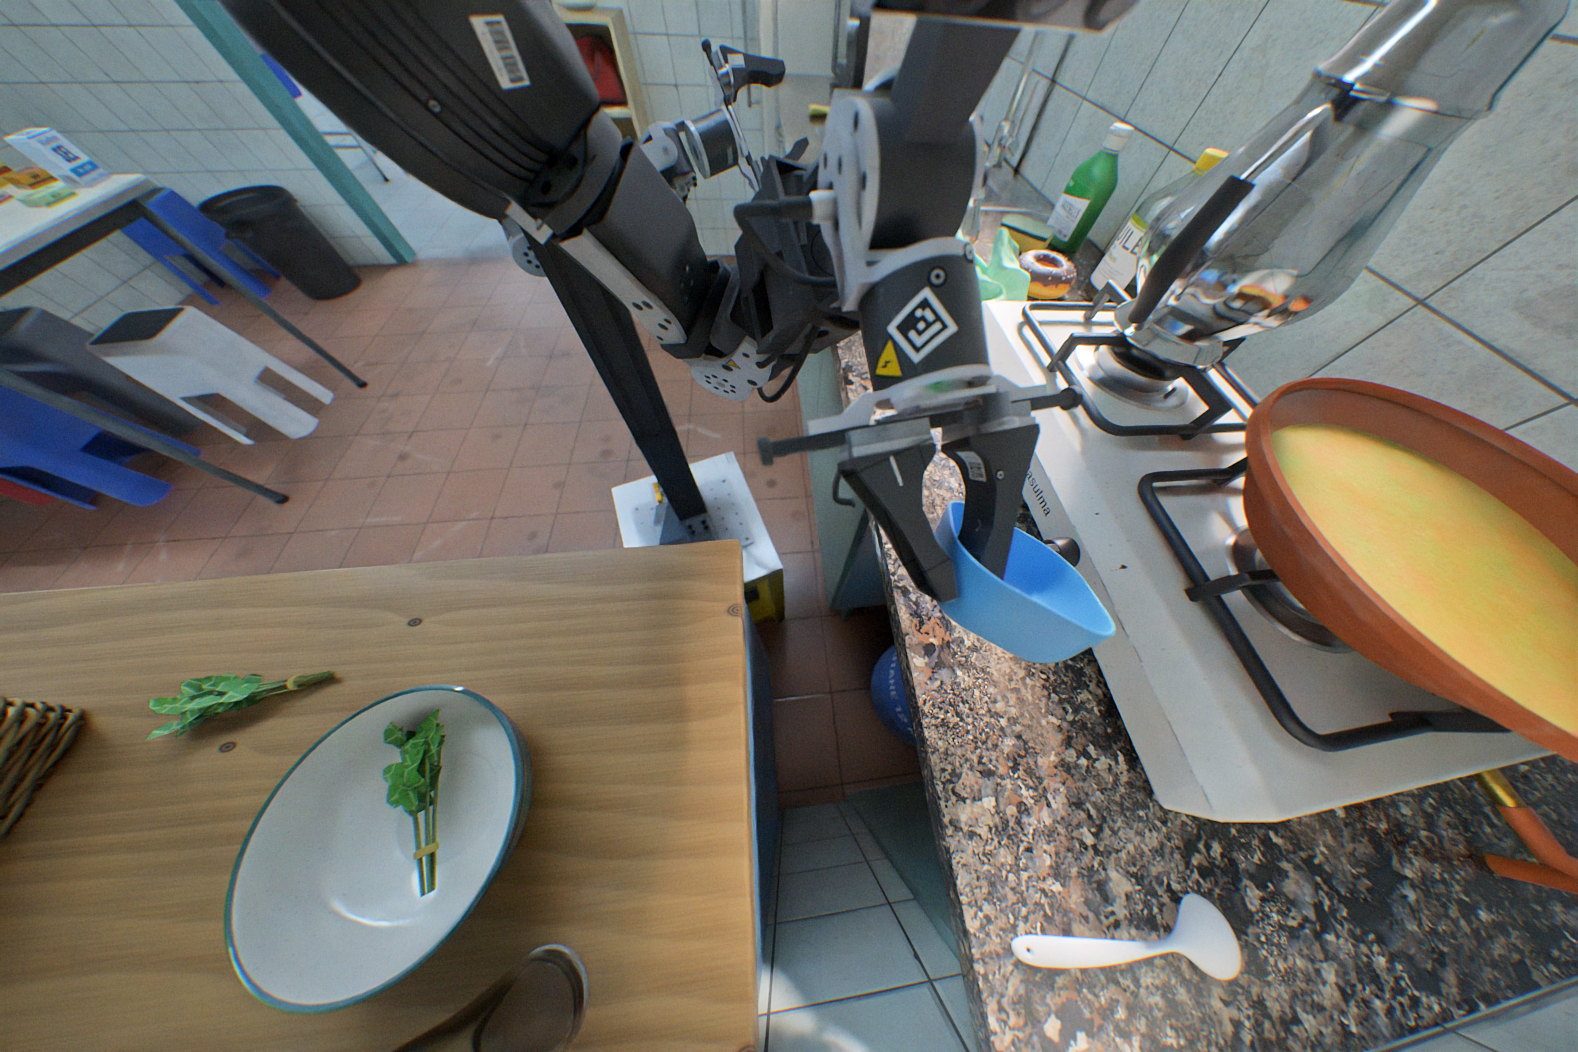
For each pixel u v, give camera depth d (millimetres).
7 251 786
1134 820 244
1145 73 561
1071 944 203
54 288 1504
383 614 322
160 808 246
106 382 1250
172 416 1394
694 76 1631
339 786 239
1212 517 291
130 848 235
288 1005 173
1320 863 236
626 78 1447
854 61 969
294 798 221
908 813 717
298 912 204
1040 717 274
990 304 428
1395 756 209
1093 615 191
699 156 449
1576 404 268
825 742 1038
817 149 858
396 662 304
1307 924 220
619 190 192
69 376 1186
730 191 2034
